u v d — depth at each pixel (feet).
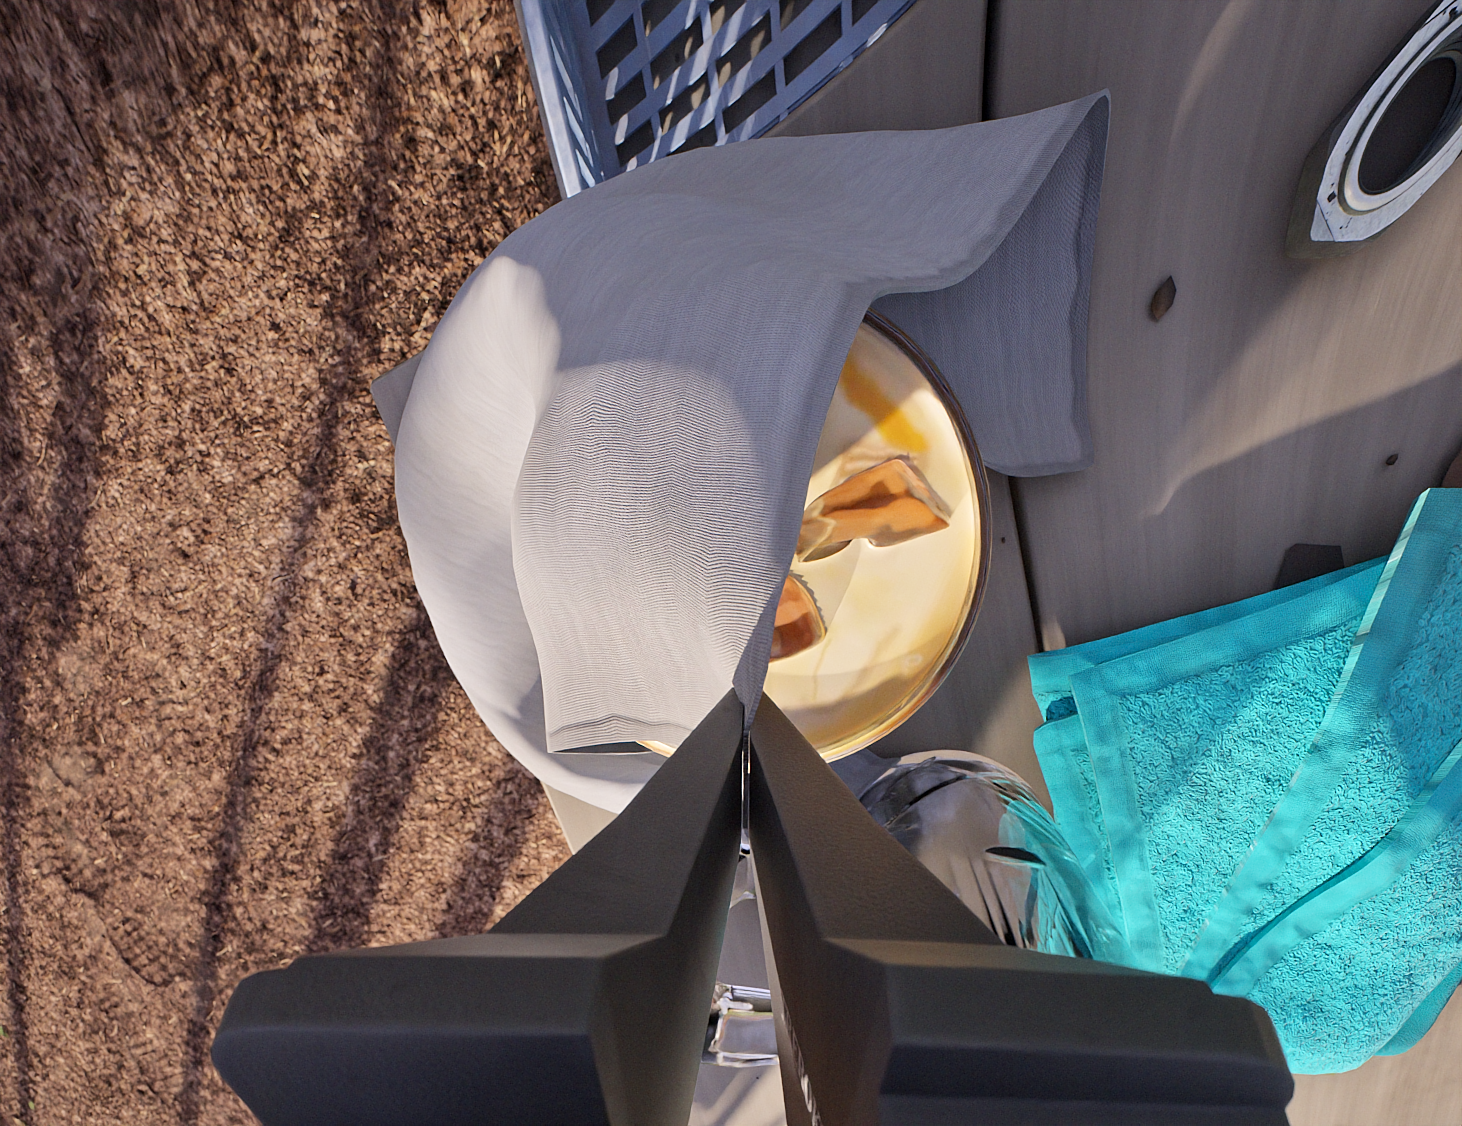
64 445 2.988
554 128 1.548
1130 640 0.713
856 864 0.262
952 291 0.600
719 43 1.755
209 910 4.383
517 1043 0.174
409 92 2.229
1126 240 0.574
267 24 2.232
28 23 2.353
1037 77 0.542
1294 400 0.607
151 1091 5.437
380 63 2.215
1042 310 0.599
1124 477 0.658
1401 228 0.558
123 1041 5.184
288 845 4.046
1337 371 0.596
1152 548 0.686
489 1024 0.173
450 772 3.657
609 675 0.426
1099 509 0.677
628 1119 0.234
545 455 0.376
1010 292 0.596
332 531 3.057
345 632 3.324
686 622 0.366
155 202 2.491
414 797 3.762
